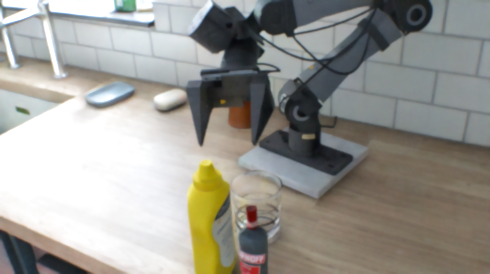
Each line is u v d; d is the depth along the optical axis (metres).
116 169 0.993
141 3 1.457
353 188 0.900
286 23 0.817
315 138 0.938
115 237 0.807
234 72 0.773
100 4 1.473
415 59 0.991
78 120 1.200
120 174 0.976
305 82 0.872
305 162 0.941
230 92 0.801
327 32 1.061
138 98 1.300
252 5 1.122
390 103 1.063
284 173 0.922
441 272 0.705
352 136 1.071
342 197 0.878
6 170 1.007
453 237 0.770
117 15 1.346
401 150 1.010
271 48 1.151
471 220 0.804
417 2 0.829
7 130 1.600
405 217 0.820
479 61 0.932
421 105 1.031
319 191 0.869
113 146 1.077
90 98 1.265
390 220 0.815
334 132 1.090
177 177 0.958
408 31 0.853
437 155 0.987
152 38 1.321
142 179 0.957
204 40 0.806
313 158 0.946
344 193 0.888
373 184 0.908
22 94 1.466
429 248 0.751
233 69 0.778
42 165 1.019
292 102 0.894
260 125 0.775
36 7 1.485
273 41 1.140
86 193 0.922
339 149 0.990
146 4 1.443
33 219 0.857
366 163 0.973
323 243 0.773
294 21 0.818
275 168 0.939
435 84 0.996
